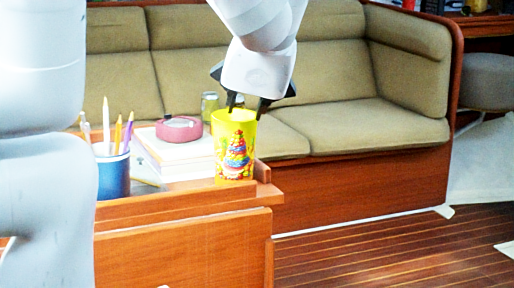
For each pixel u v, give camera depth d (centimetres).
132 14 279.1
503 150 340.2
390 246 267.3
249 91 108.0
